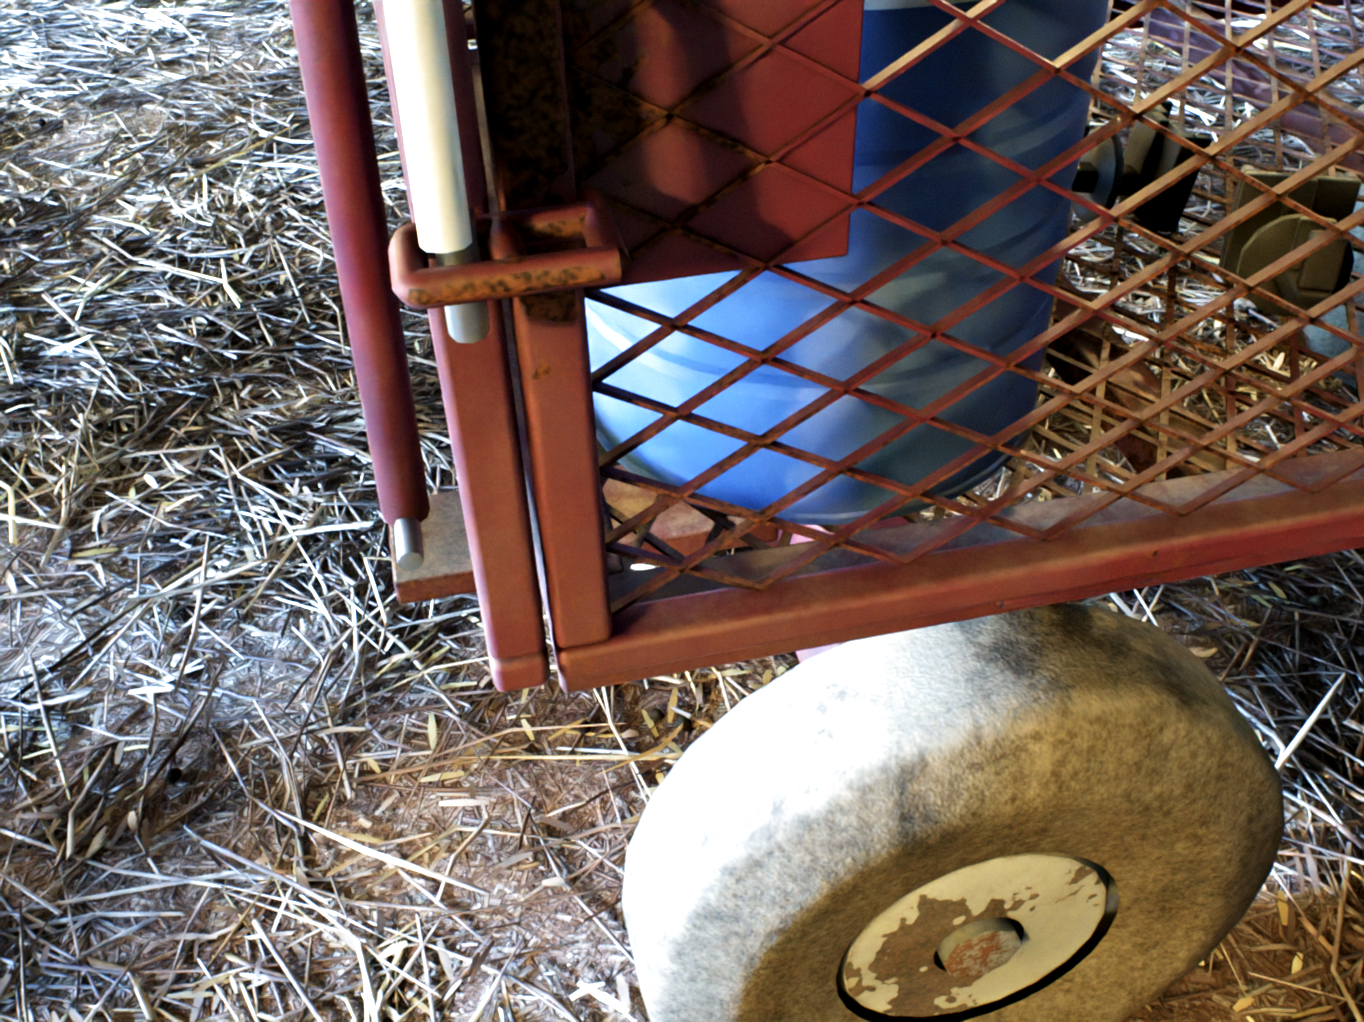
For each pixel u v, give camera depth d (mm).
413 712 743
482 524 292
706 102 252
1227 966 608
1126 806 425
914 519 383
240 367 1019
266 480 904
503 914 639
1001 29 297
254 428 945
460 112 212
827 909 426
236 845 675
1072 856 461
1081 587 368
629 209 262
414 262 228
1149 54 659
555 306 261
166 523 866
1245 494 386
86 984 616
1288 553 391
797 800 409
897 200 316
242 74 1505
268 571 839
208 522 872
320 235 1185
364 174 476
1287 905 630
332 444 944
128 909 647
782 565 340
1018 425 325
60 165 1313
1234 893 482
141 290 1118
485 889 627
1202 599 787
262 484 902
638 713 737
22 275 1143
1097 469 897
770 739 428
